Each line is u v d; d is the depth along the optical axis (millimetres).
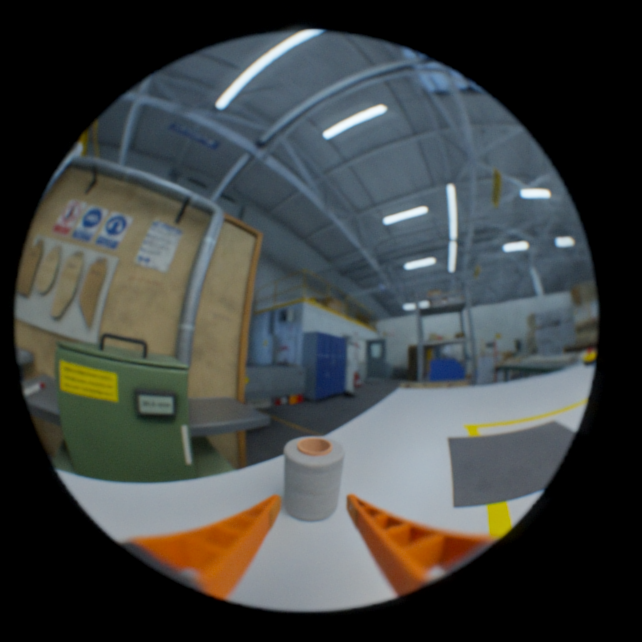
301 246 9404
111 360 192
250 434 1908
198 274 756
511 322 4395
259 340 5809
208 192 5124
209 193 5164
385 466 179
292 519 92
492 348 5012
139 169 2620
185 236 801
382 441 265
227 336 986
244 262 1132
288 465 115
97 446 104
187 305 709
